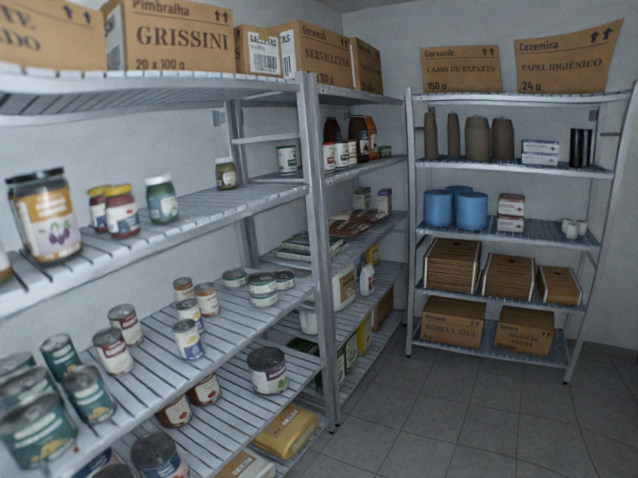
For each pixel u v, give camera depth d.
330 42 1.379
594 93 1.202
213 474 0.902
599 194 1.622
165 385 0.782
